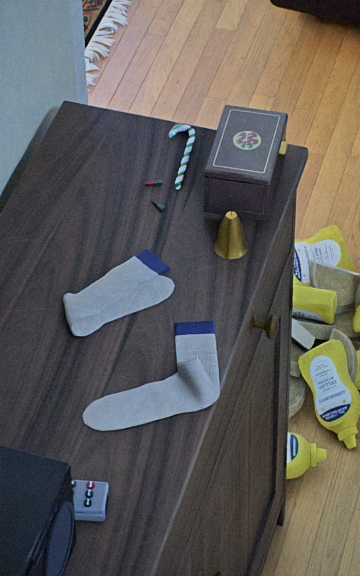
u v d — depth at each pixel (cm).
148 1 417.6
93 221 231.6
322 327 321.0
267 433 264.2
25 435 202.3
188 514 207.9
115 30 408.4
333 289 324.9
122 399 205.7
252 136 232.9
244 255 225.7
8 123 240.3
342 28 407.0
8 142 241.6
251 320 228.6
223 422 220.9
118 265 224.7
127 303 218.6
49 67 254.2
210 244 227.5
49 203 234.7
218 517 233.4
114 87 390.9
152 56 399.9
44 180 238.5
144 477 196.9
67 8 257.9
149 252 226.0
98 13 413.0
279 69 394.9
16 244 228.3
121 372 209.8
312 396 316.1
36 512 176.0
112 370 210.1
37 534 173.9
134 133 246.2
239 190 228.5
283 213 232.2
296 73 393.6
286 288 253.8
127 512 193.1
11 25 234.7
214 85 390.7
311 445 300.3
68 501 182.8
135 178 238.4
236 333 214.6
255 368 238.6
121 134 246.1
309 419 311.8
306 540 290.7
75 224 231.2
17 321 217.1
